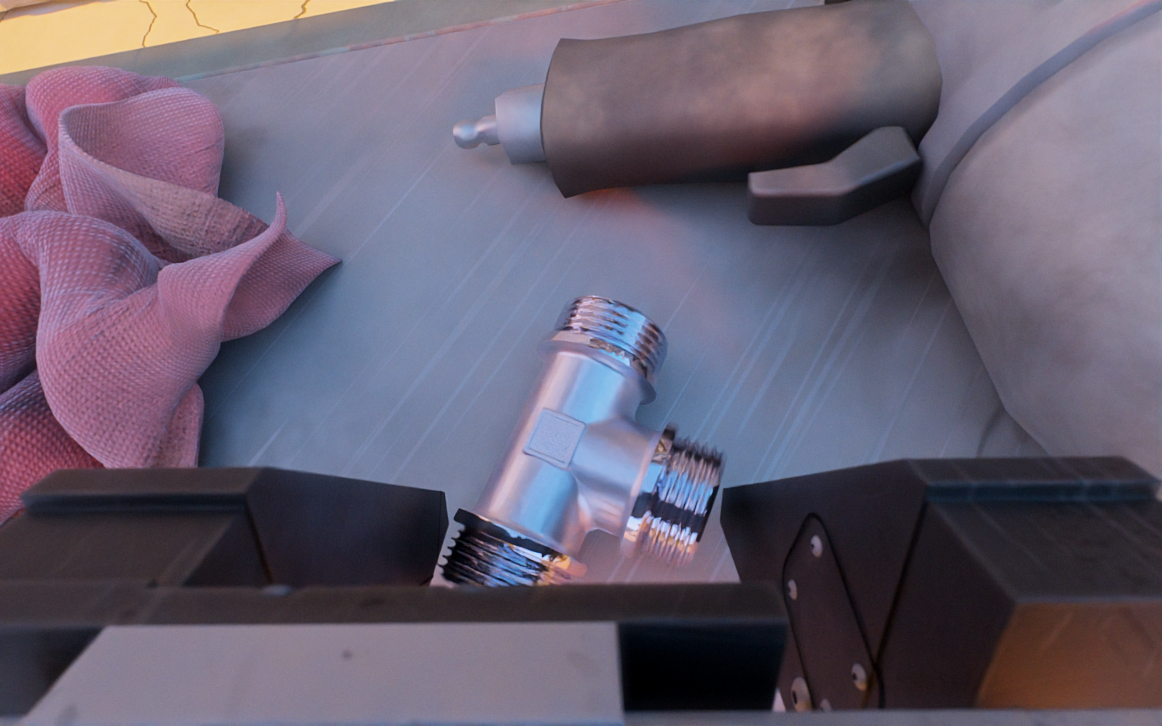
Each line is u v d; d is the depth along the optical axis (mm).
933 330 178
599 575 161
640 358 154
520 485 139
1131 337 104
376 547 103
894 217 195
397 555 114
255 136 239
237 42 263
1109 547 56
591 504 141
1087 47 117
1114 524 59
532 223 208
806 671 97
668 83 169
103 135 196
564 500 139
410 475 177
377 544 103
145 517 63
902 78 149
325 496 83
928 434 167
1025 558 55
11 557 57
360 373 192
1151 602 50
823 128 159
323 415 187
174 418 175
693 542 133
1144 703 56
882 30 154
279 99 246
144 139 204
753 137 165
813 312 185
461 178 220
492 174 219
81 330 145
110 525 61
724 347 183
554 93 179
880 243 192
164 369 162
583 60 182
